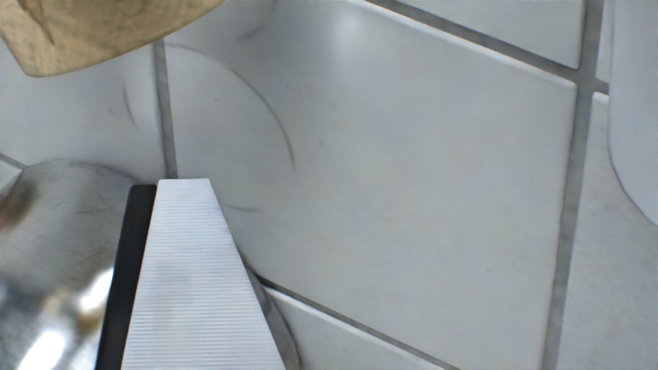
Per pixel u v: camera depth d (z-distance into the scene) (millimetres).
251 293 101
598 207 333
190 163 399
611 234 336
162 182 113
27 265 393
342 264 392
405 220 369
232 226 406
